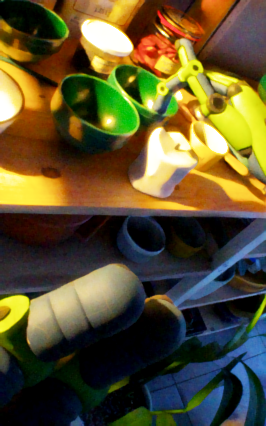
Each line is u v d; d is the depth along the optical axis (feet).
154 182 1.742
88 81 1.718
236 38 3.266
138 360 0.282
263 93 3.262
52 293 0.257
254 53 3.493
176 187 1.947
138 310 0.257
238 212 2.128
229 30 3.163
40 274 2.112
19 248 2.137
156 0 2.699
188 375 4.963
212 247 2.939
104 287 0.250
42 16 1.926
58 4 2.206
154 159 1.677
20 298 0.264
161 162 1.661
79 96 1.756
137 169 1.769
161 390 4.627
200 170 2.135
